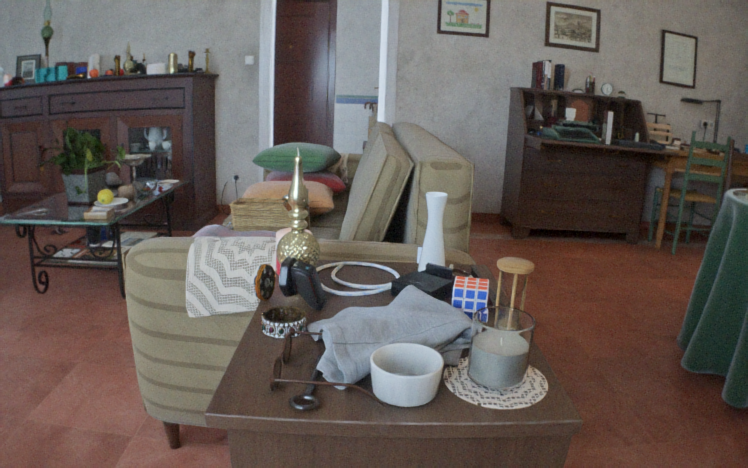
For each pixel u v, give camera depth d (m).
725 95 3.927
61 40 3.775
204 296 1.213
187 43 3.826
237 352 0.736
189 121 3.464
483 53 3.872
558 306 2.571
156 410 1.321
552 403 0.632
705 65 3.857
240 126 4.025
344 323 0.735
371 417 0.600
